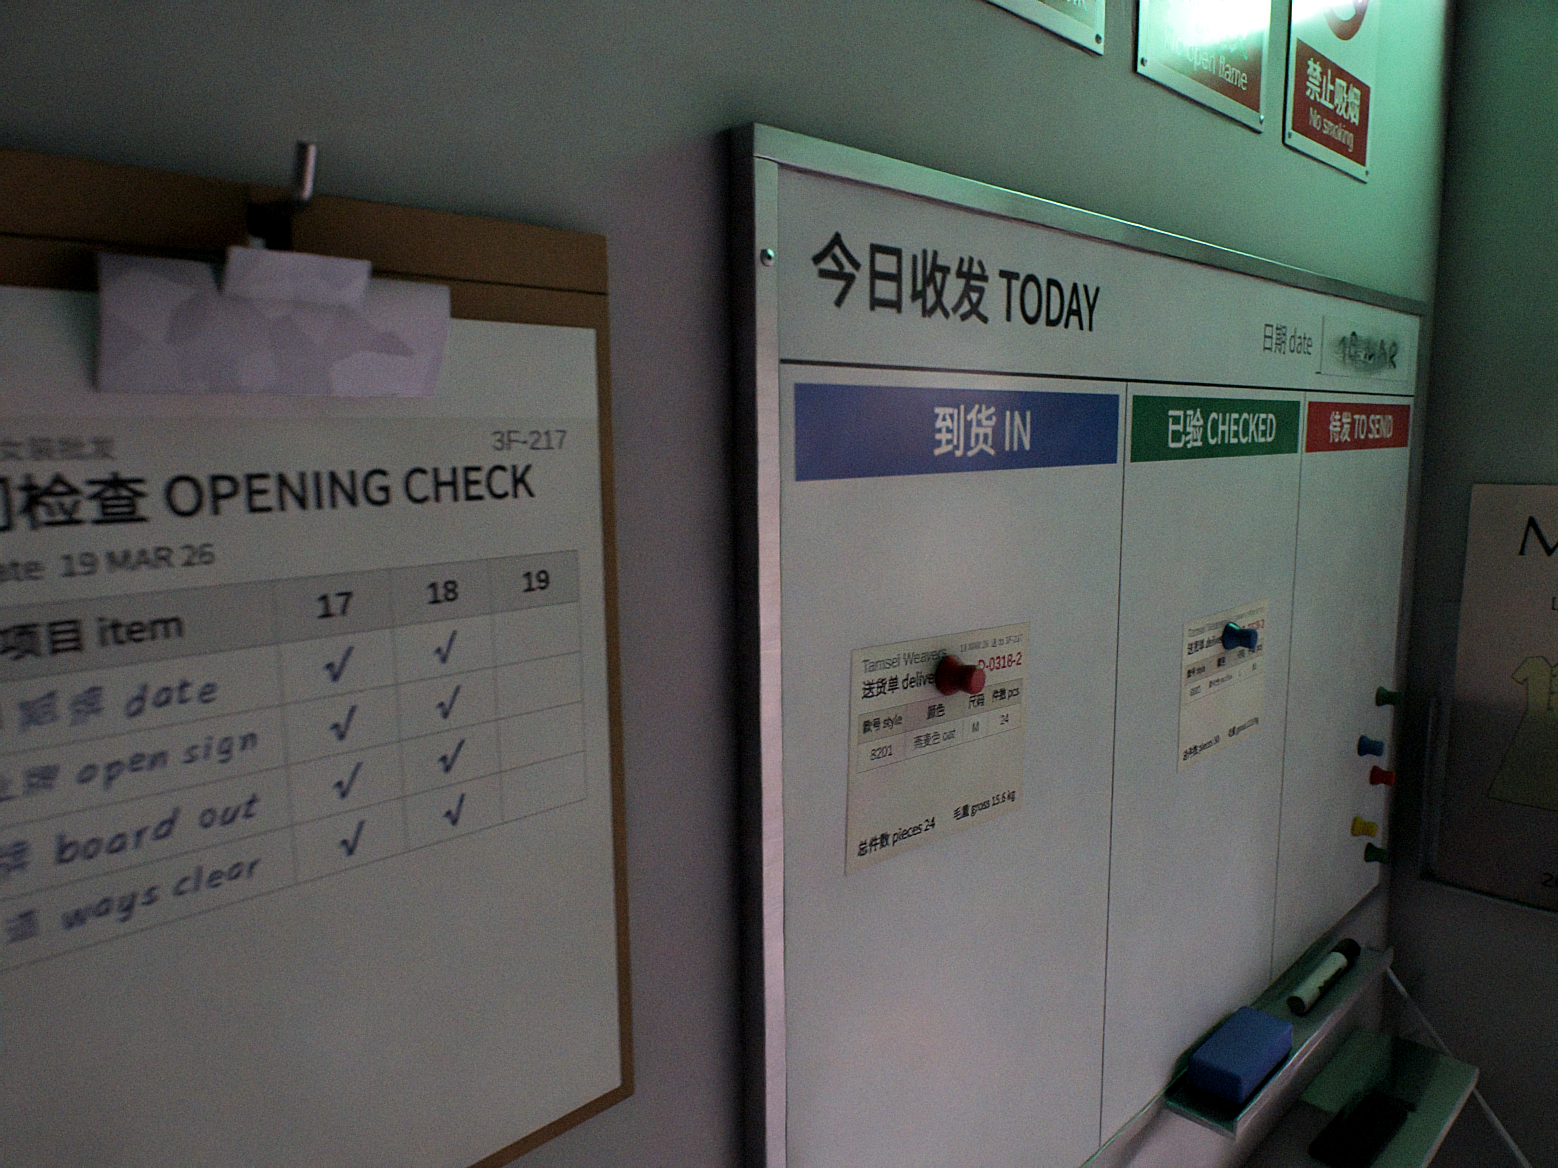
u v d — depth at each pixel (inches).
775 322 16.54
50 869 10.42
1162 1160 31.61
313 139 12.00
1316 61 31.81
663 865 16.69
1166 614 27.29
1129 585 25.72
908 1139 21.31
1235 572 30.14
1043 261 21.78
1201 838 30.20
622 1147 16.64
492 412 13.32
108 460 10.45
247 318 10.79
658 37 15.17
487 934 13.97
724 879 17.67
